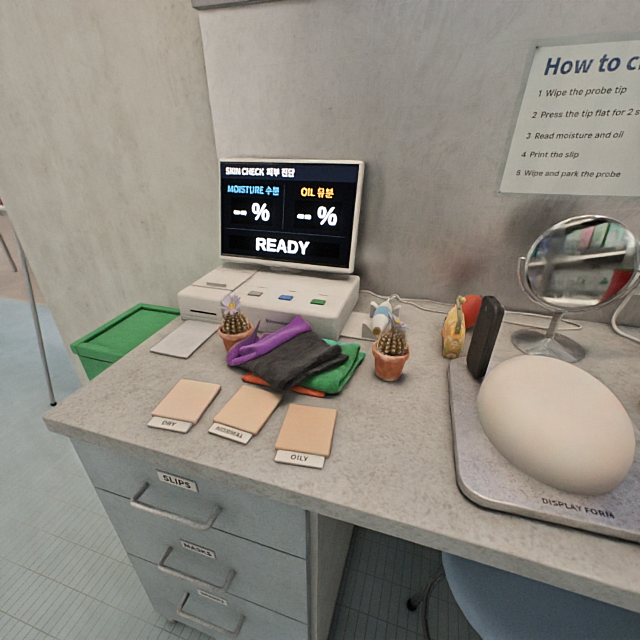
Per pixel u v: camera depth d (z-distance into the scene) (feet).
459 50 1.983
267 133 2.517
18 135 3.400
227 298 2.024
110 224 3.575
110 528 3.858
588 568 1.111
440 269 2.600
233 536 1.833
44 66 2.979
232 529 1.800
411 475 1.407
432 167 2.298
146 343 2.275
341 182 2.354
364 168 2.430
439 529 1.220
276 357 1.888
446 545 1.229
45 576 3.466
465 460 1.391
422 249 2.571
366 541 3.700
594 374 1.940
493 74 1.987
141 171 3.170
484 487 1.288
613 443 1.238
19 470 4.526
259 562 1.885
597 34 1.795
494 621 1.838
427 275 2.652
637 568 1.111
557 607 1.876
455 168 2.261
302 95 2.332
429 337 2.291
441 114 2.147
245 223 2.641
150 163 3.104
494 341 1.689
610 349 2.145
